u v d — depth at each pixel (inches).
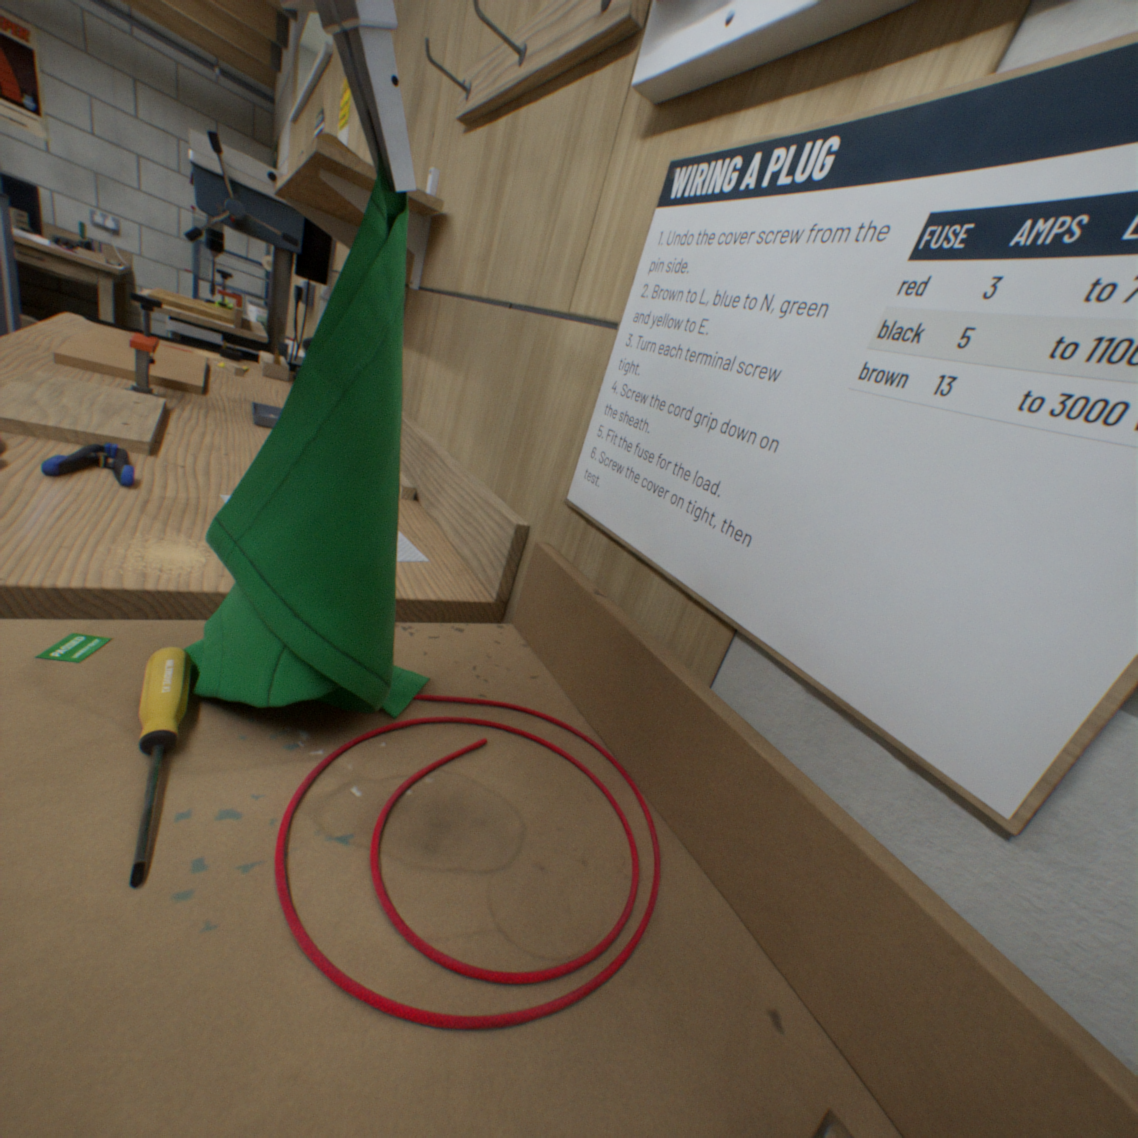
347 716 15.52
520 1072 9.19
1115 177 9.06
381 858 11.87
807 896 11.91
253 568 12.89
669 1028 10.54
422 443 35.53
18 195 157.44
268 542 12.76
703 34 15.76
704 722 14.62
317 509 12.51
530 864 12.90
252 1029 8.69
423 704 17.06
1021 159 10.07
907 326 11.41
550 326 24.32
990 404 10.11
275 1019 8.87
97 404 31.16
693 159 17.04
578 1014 10.25
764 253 14.56
